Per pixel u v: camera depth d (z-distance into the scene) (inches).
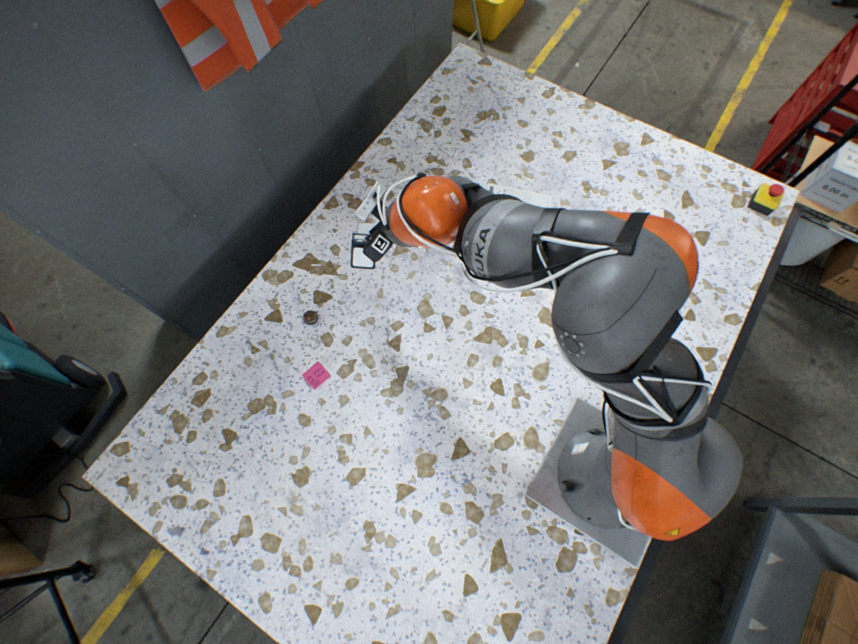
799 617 58.67
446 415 47.98
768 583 60.12
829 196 65.07
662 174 58.98
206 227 57.18
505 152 60.67
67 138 38.24
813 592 59.67
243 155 56.29
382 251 38.55
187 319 63.21
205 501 45.21
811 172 61.47
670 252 20.99
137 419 48.30
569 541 43.42
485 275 27.69
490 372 49.62
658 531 29.01
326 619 41.37
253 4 40.45
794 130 78.00
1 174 35.54
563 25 110.94
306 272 54.47
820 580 59.94
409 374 49.67
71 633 58.67
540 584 42.14
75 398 72.21
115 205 45.12
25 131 35.42
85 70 36.78
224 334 51.71
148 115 43.24
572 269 22.63
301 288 53.70
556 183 58.70
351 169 60.01
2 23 31.05
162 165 47.31
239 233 63.21
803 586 59.94
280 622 41.34
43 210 39.58
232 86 49.66
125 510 45.01
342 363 50.24
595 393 48.61
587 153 60.41
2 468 66.78
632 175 58.99
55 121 36.83
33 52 33.31
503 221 25.85
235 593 42.24
